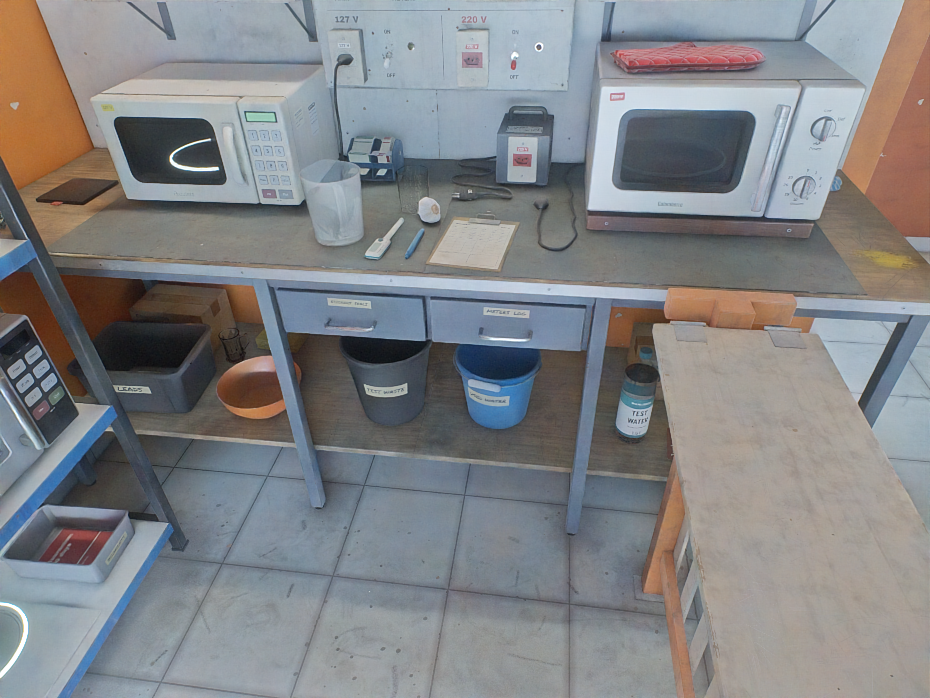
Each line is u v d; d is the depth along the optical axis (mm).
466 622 1568
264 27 1655
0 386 1125
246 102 1376
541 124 1593
